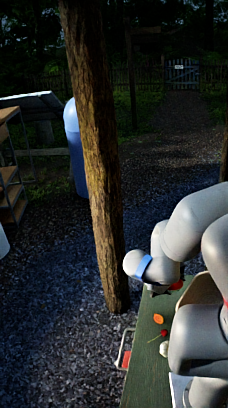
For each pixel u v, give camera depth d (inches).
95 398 47.06
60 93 402.41
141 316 35.49
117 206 47.59
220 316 15.41
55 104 121.94
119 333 59.44
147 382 27.56
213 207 15.81
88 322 62.92
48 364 54.23
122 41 506.87
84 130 40.60
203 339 14.98
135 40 162.72
